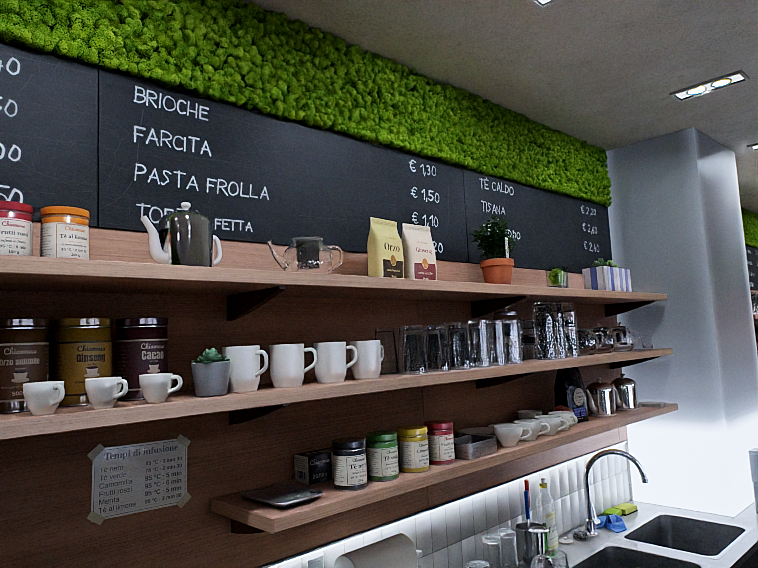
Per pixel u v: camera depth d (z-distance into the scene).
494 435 1.938
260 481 1.498
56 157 1.241
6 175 1.173
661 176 2.873
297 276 1.315
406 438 1.573
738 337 2.912
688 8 1.748
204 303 1.444
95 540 1.218
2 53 1.192
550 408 2.482
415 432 1.569
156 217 1.378
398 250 1.748
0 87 1.183
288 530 1.539
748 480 2.781
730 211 3.049
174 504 1.338
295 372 1.339
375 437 1.495
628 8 1.732
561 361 2.065
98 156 1.303
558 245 2.667
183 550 1.342
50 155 1.233
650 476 2.859
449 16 1.729
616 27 1.837
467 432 2.025
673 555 2.189
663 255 2.853
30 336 1.049
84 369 1.106
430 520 1.928
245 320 1.518
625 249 2.990
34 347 1.053
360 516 1.710
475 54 1.969
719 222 2.900
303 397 1.291
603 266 2.505
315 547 1.591
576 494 2.573
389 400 1.841
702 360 2.709
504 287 1.872
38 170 1.214
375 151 1.910
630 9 1.738
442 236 2.101
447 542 1.977
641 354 2.532
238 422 1.422
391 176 1.950
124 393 1.023
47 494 1.167
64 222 1.086
